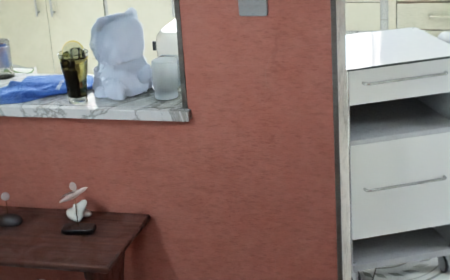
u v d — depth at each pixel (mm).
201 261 2756
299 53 2466
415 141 3425
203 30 2514
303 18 2432
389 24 5023
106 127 2688
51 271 2907
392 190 3466
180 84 2800
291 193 2608
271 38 2472
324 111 2502
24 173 2812
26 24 5583
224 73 2540
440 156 3469
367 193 3445
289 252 2671
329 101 2489
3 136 2787
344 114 2593
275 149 2576
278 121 2546
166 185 2701
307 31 2441
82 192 2606
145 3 5344
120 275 2698
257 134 2575
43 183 2806
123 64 2699
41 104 2717
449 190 3523
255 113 2555
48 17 5530
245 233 2687
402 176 3457
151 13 5355
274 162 2589
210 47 2525
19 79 2974
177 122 2625
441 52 3373
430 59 3313
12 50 5666
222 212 2683
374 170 3422
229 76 2539
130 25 2690
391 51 3425
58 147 2751
